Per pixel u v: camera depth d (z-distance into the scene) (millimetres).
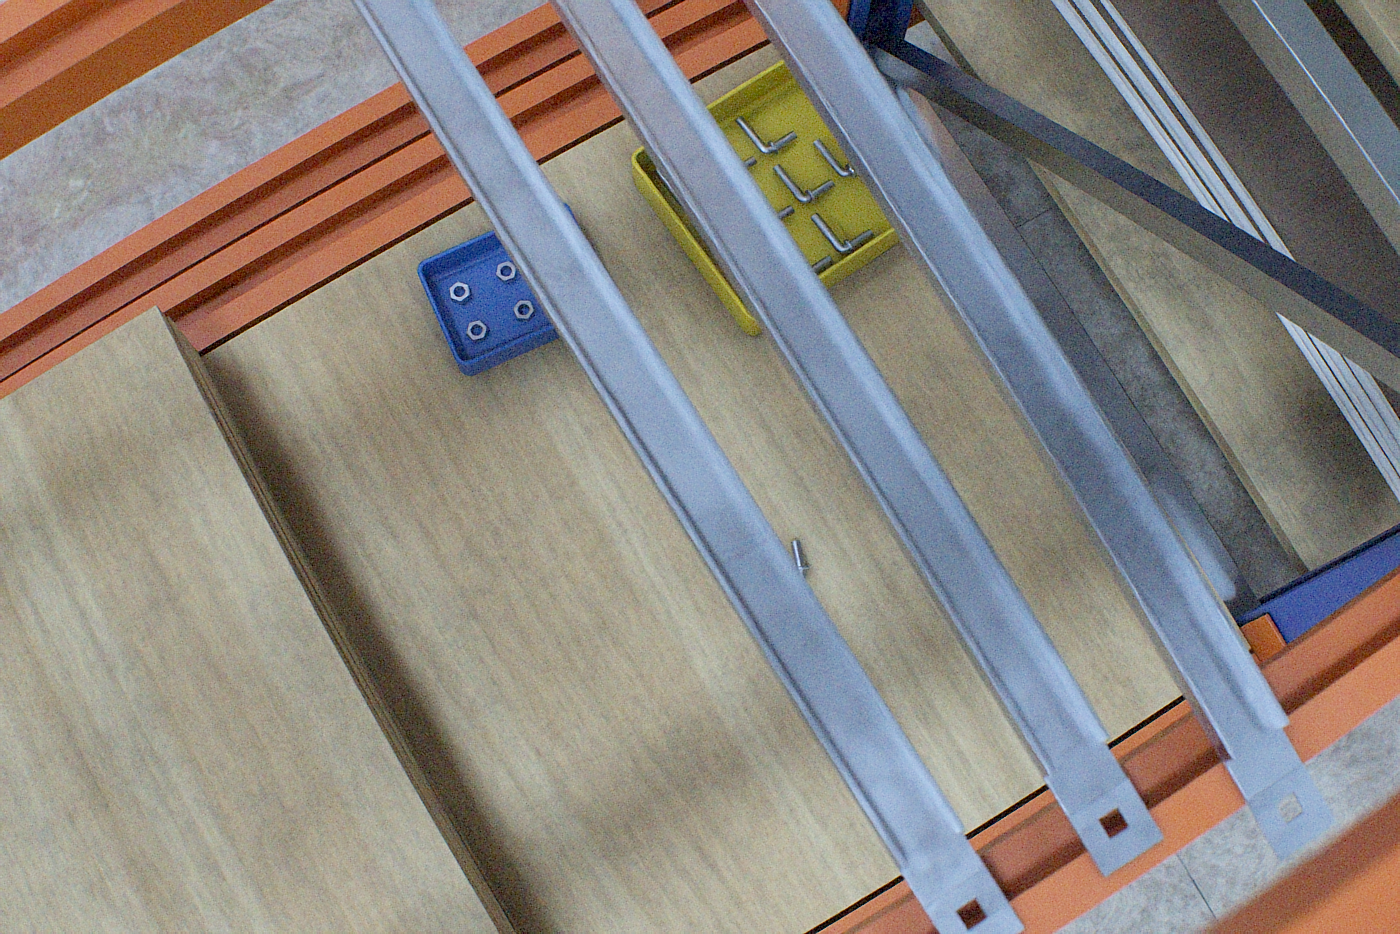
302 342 1174
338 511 1147
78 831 988
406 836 993
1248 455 1164
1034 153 1102
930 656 1130
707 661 1128
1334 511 1156
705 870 1096
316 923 979
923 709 1122
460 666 1125
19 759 997
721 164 721
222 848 988
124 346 1059
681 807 1106
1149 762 688
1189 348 1181
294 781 999
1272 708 662
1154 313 1187
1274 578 1340
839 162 1207
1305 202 1113
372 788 999
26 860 983
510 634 1130
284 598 1024
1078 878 658
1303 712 674
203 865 986
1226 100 1129
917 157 723
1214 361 1180
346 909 982
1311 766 1305
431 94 727
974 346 701
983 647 676
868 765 665
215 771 999
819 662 674
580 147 1210
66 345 1272
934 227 716
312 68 1430
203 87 1426
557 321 692
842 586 1140
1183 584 683
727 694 1123
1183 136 1166
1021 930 650
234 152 1412
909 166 722
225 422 1084
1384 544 887
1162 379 1377
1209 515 1351
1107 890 657
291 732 1005
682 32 1346
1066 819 682
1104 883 658
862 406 698
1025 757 1116
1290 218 1110
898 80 1255
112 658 1013
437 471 1154
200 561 1028
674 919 1089
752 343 1178
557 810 1104
